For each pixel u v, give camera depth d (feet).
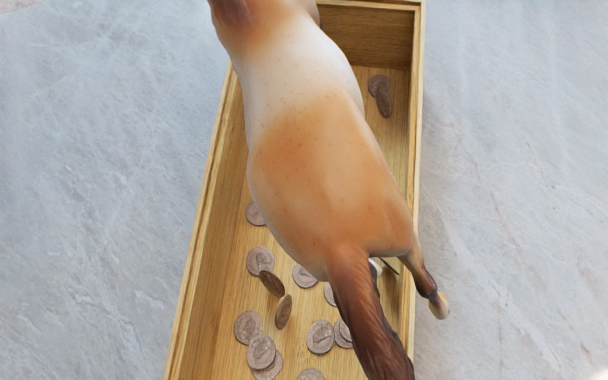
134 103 1.467
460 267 1.309
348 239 0.580
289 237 0.602
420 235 1.338
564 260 1.321
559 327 1.260
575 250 1.331
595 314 1.273
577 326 1.261
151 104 1.465
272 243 1.303
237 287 1.262
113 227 1.330
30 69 1.510
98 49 1.539
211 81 1.495
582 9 1.629
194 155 1.407
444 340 1.243
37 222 1.333
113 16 1.587
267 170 0.585
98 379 1.196
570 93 1.506
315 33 0.652
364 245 0.589
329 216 0.575
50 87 1.488
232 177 1.265
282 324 1.210
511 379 1.214
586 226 1.356
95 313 1.250
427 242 1.331
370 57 1.471
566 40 1.578
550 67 1.538
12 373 1.195
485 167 1.411
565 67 1.540
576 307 1.278
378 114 1.443
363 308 0.592
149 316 1.250
